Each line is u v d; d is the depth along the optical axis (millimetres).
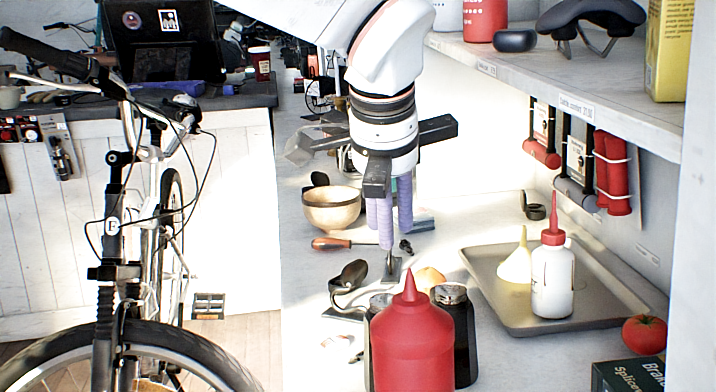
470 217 1499
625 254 1247
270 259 2918
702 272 524
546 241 1036
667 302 1098
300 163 732
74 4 6081
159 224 2049
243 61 4947
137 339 1440
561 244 1035
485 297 1102
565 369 937
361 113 688
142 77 2922
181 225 2733
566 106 744
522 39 1036
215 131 2743
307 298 1177
